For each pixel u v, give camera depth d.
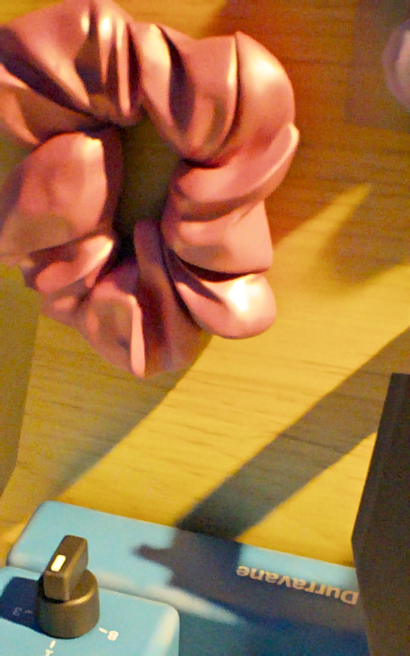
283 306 0.380
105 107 0.343
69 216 0.355
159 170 0.367
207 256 0.351
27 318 0.067
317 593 0.406
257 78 0.323
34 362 0.421
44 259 0.379
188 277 0.361
